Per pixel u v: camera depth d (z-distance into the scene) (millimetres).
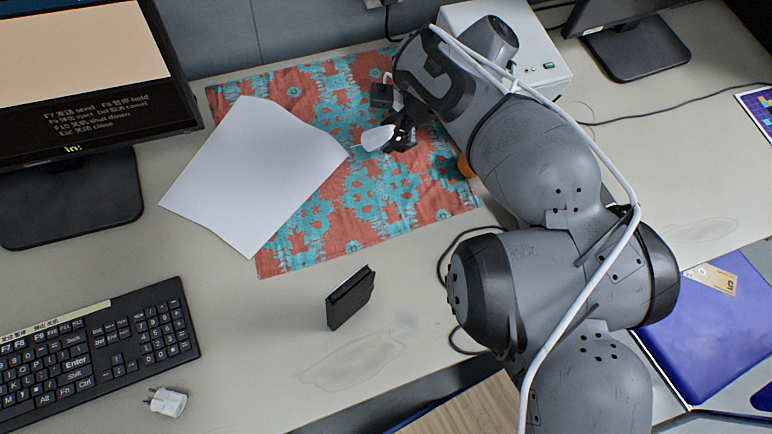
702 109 1160
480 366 1594
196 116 840
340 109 1060
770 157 1116
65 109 731
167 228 908
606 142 1091
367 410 1505
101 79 705
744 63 1239
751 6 1264
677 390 1180
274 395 802
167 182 948
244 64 1102
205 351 822
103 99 738
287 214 940
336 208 957
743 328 1217
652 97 1162
